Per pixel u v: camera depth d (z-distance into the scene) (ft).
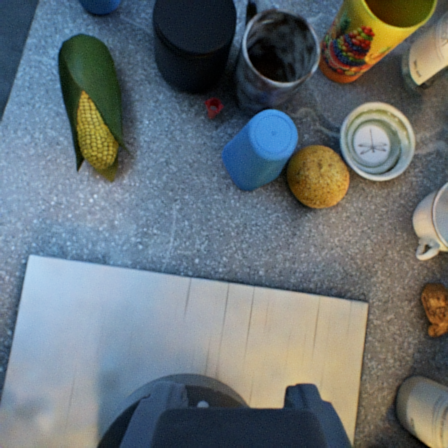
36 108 1.440
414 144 1.564
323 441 0.223
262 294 1.457
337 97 1.615
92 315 1.365
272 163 1.251
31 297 1.341
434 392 1.396
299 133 1.580
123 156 1.473
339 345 1.486
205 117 1.529
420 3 1.301
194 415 0.243
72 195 1.437
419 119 1.662
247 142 1.230
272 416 0.243
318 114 1.598
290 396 0.443
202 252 1.491
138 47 1.510
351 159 1.556
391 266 1.598
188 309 1.414
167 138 1.502
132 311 1.386
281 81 1.560
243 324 1.439
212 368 1.412
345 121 1.527
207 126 1.528
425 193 1.642
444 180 1.659
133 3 1.519
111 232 1.448
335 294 1.555
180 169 1.501
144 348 1.383
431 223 1.408
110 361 1.363
